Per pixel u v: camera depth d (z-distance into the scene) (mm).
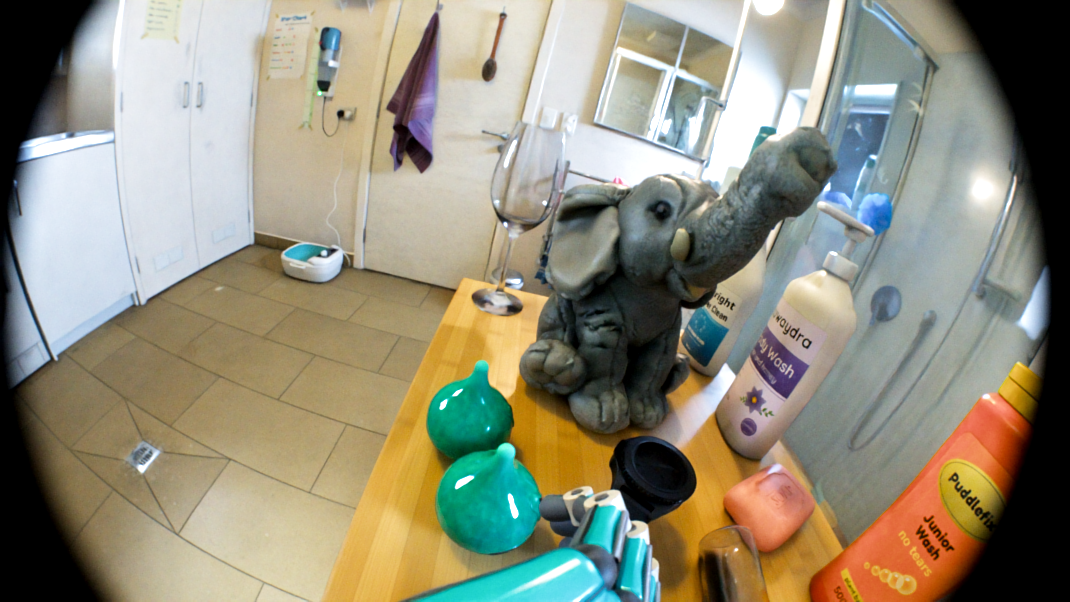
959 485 82
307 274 1789
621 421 269
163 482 614
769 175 148
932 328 658
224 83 1317
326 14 1424
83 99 670
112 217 887
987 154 442
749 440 276
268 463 841
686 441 294
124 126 810
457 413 201
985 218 476
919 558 87
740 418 289
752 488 216
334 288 1846
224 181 1606
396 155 1780
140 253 1102
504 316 427
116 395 735
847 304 215
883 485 687
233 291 1525
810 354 232
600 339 274
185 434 780
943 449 104
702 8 1370
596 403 269
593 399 272
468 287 474
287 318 1486
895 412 684
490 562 166
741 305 363
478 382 204
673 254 212
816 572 168
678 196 220
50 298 612
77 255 730
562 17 1463
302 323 1490
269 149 1780
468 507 149
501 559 169
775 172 145
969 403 475
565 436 273
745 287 356
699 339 413
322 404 1125
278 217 1987
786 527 184
